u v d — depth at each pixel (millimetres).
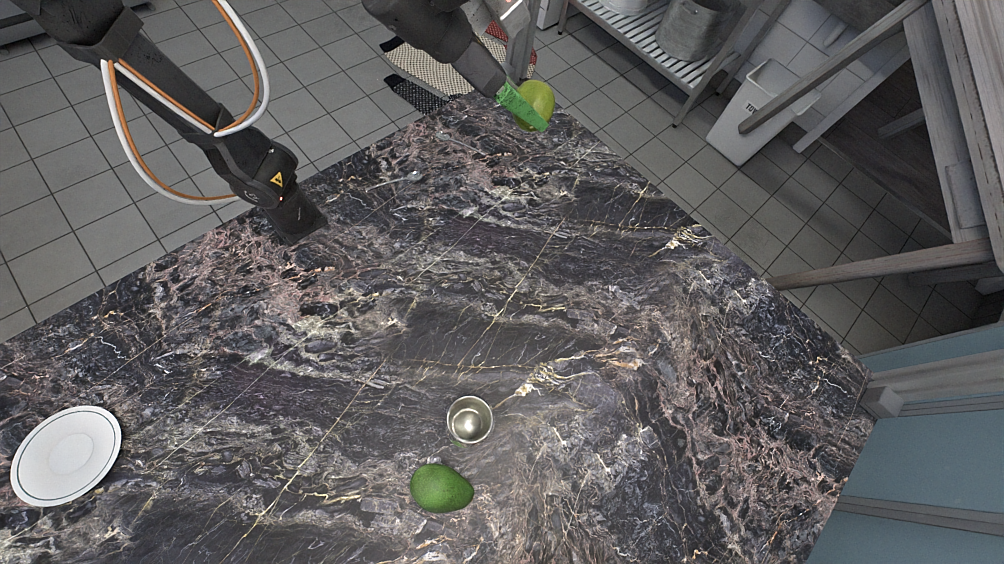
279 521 491
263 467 513
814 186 1907
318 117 1675
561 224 739
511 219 729
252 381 554
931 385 601
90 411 502
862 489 855
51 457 481
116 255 1313
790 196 1856
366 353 592
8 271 1244
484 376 601
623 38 1868
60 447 486
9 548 445
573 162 809
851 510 834
